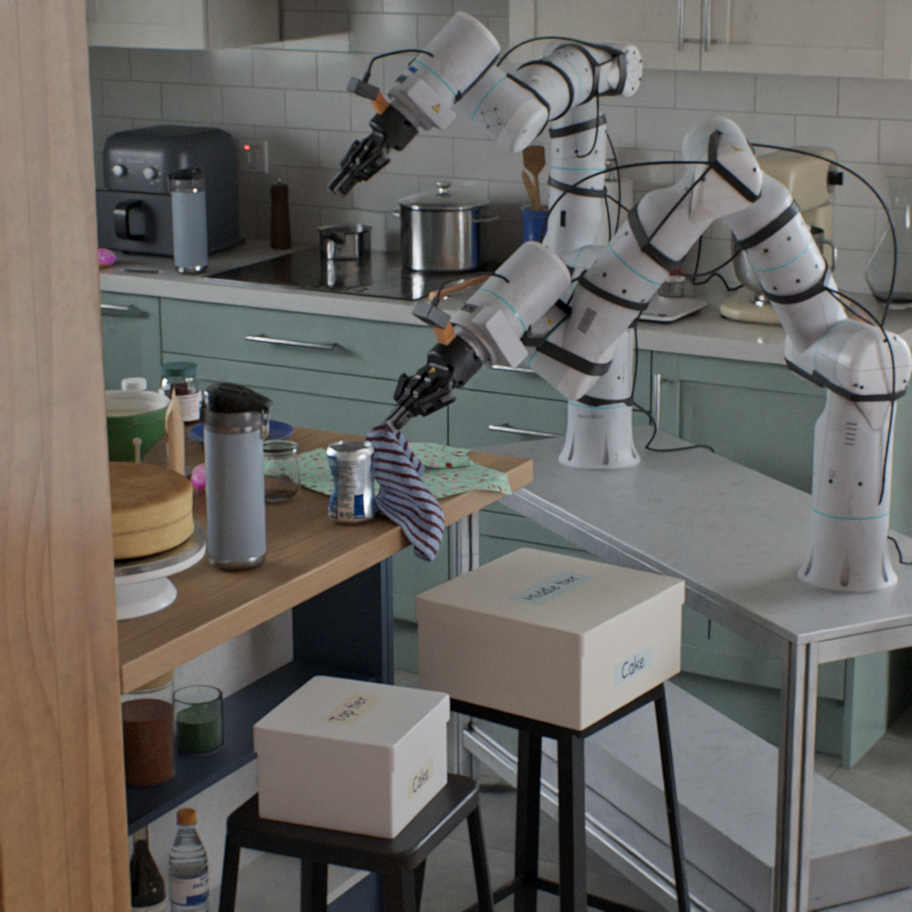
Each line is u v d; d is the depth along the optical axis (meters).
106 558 0.520
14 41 0.474
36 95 0.481
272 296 5.003
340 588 3.735
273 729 2.779
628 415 4.189
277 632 3.767
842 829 3.709
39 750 0.515
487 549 4.910
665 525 3.815
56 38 0.482
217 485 2.953
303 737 2.764
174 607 2.847
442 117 3.623
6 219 0.481
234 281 5.108
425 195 5.202
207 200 5.426
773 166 4.545
